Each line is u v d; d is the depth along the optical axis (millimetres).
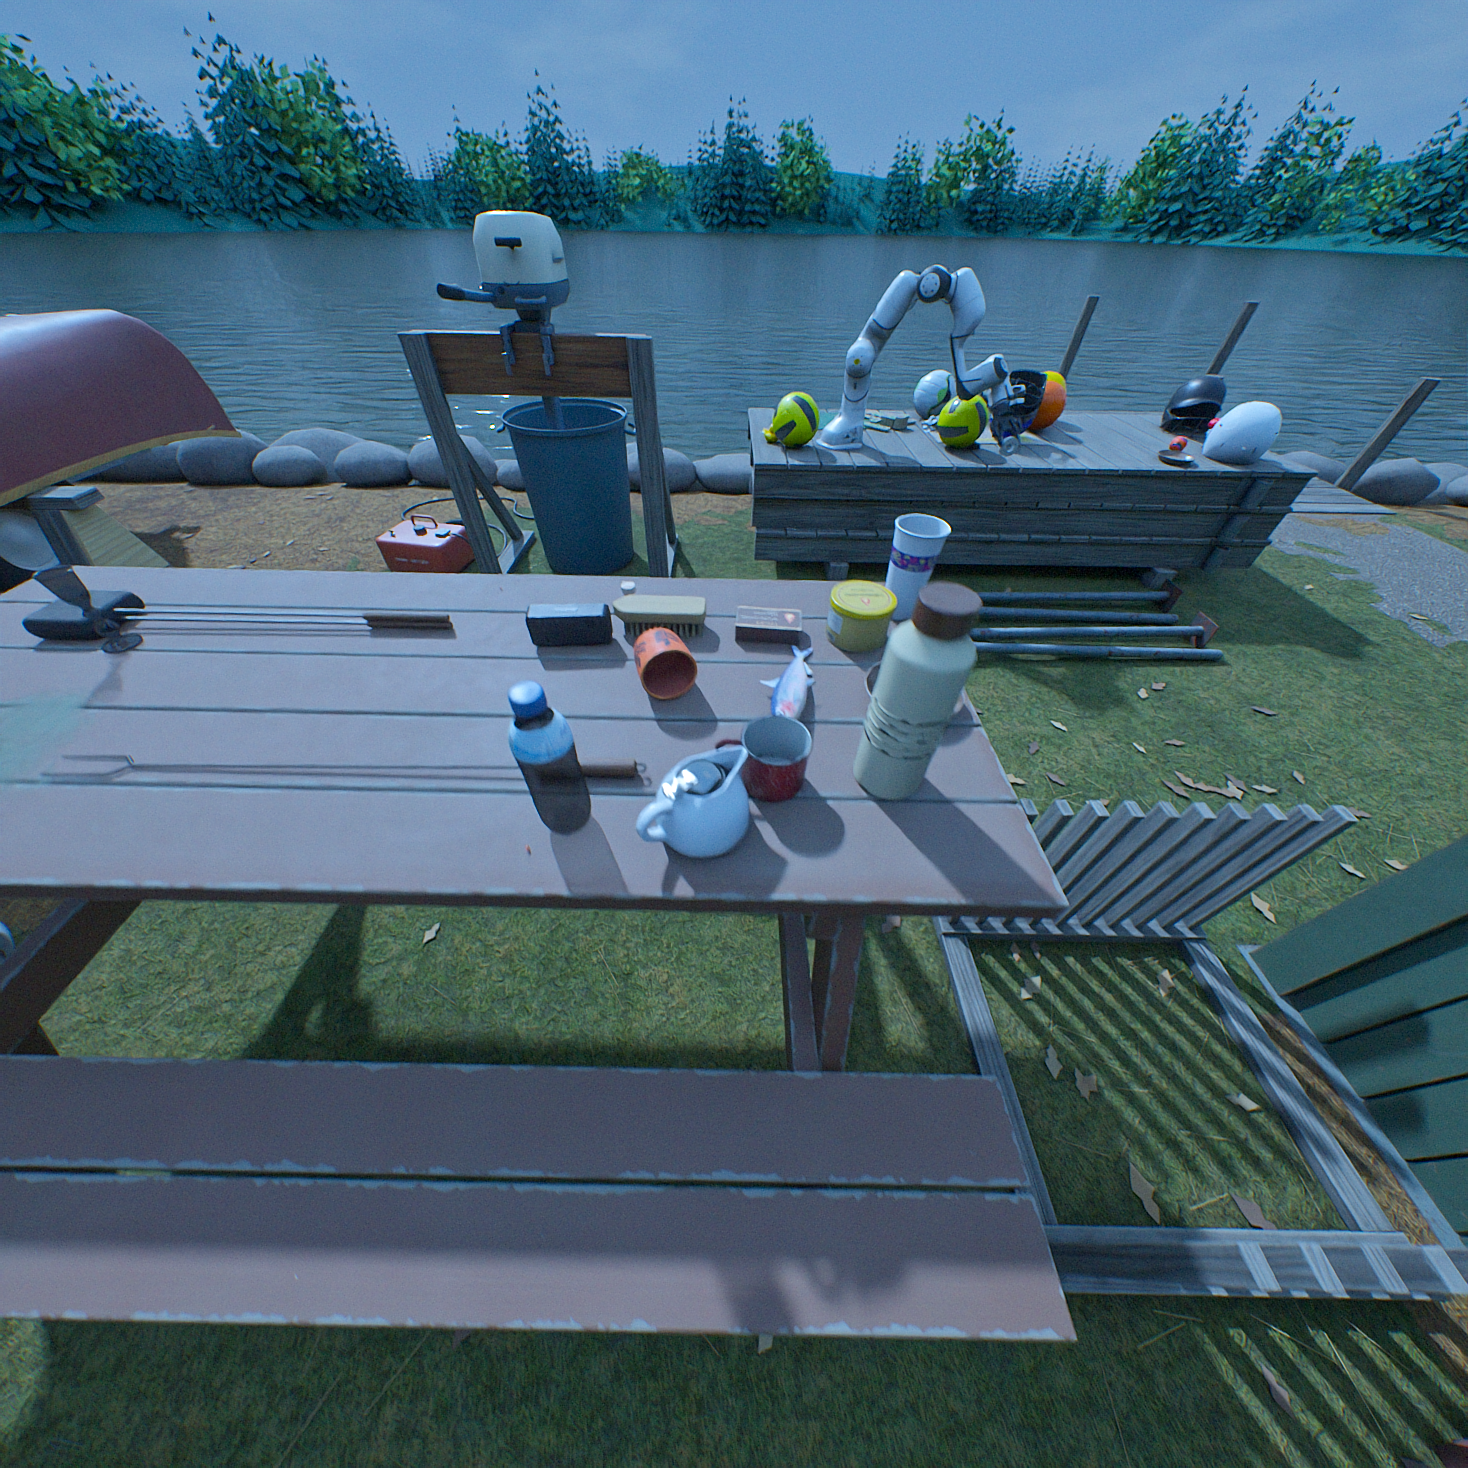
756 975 1222
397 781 682
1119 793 1632
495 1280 569
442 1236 593
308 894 578
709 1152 649
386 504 3178
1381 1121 1028
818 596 1033
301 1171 632
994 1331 548
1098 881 1131
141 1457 739
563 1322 548
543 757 514
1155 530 2413
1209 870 1083
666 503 2449
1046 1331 548
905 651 530
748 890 578
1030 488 2279
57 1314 547
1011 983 1217
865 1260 584
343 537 2846
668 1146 653
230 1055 1092
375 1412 769
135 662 852
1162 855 1045
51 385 1672
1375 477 3521
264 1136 654
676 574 2600
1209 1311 852
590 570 2540
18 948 852
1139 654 2106
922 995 1196
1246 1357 818
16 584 2224
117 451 1836
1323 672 2095
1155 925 1281
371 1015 1150
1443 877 933
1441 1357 822
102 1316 547
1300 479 2249
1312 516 3242
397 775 689
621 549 2563
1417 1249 557
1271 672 2091
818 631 945
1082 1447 756
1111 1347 824
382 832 625
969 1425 768
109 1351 807
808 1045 768
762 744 700
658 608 899
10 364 1586
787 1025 824
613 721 769
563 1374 797
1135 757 1744
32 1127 657
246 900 591
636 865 598
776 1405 779
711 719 778
